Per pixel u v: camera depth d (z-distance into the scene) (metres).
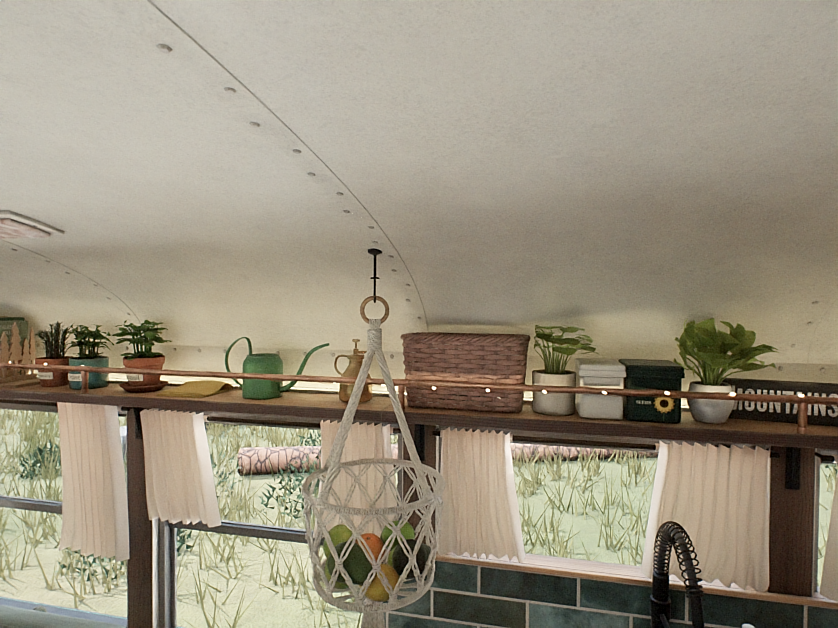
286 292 1.142
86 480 1.355
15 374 1.325
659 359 1.080
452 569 1.175
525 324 1.111
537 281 0.980
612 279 0.943
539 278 0.968
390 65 0.397
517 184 0.634
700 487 1.015
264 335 1.273
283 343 1.268
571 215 0.724
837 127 0.471
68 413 1.341
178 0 0.327
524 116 0.473
